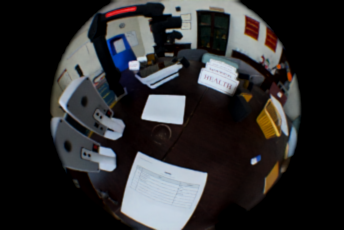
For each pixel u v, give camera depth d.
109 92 0.400
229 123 0.215
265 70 0.768
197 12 0.713
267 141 0.131
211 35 1.185
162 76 0.332
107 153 0.168
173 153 0.182
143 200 0.089
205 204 0.076
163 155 0.180
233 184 0.096
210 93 0.303
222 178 0.120
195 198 0.096
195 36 1.662
